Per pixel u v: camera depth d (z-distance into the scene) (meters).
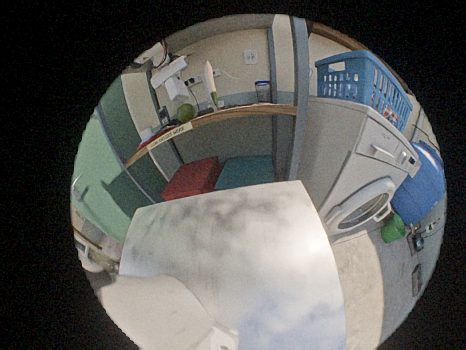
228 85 0.367
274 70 0.278
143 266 0.082
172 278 0.078
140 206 0.550
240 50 0.159
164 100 0.312
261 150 0.785
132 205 0.457
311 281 0.080
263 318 0.060
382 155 0.121
